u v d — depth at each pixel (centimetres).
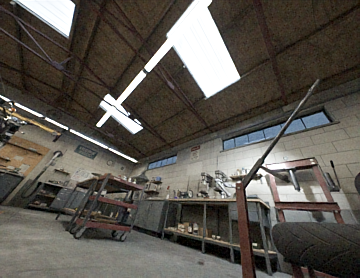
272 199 240.4
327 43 227.5
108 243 164.6
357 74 245.4
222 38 260.7
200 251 234.0
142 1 255.2
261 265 206.0
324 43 228.5
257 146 314.3
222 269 143.8
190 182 401.1
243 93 328.8
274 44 247.3
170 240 308.8
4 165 430.9
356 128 214.0
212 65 310.4
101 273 82.4
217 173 305.2
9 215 234.6
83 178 580.4
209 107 385.3
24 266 73.6
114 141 697.0
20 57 385.1
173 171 488.3
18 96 502.7
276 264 190.0
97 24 305.3
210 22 254.9
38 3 287.6
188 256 176.1
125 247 160.5
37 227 179.7
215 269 138.7
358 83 243.9
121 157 738.6
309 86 276.9
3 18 308.1
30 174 469.5
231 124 407.4
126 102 464.4
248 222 86.9
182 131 492.7
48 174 503.4
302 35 228.8
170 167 515.5
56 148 542.4
